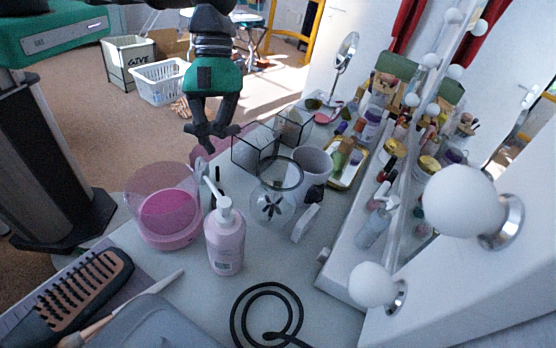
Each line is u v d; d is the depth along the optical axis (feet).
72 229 2.483
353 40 2.297
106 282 0.767
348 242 1.170
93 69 6.578
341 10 5.065
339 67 2.453
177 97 6.355
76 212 2.561
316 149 1.501
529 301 0.330
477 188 0.385
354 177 1.838
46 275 2.344
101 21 1.763
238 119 6.415
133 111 5.468
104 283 0.762
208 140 1.277
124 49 5.419
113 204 2.946
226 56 1.056
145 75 6.376
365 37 5.343
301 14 13.821
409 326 0.543
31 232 2.086
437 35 4.652
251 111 6.917
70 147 4.006
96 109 5.121
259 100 7.576
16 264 2.296
